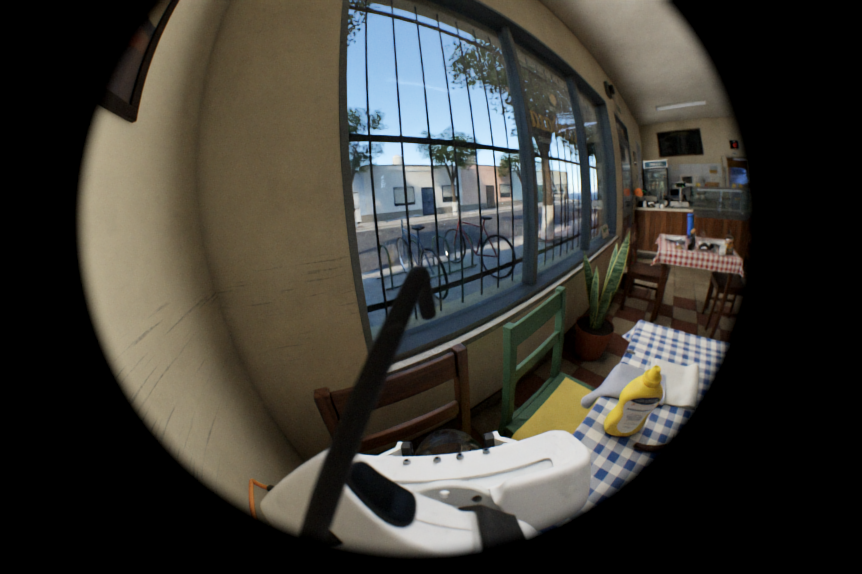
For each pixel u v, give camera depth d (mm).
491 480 68
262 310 453
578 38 1388
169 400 120
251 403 368
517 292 994
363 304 579
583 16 1066
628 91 2117
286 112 454
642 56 1237
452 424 799
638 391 176
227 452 170
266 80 417
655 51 1037
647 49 1084
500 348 903
